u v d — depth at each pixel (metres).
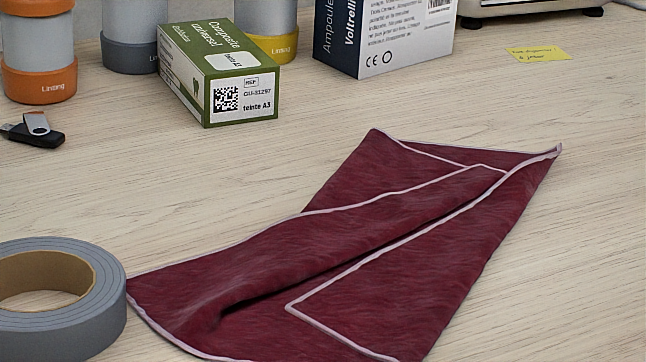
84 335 0.696
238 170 0.940
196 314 0.728
